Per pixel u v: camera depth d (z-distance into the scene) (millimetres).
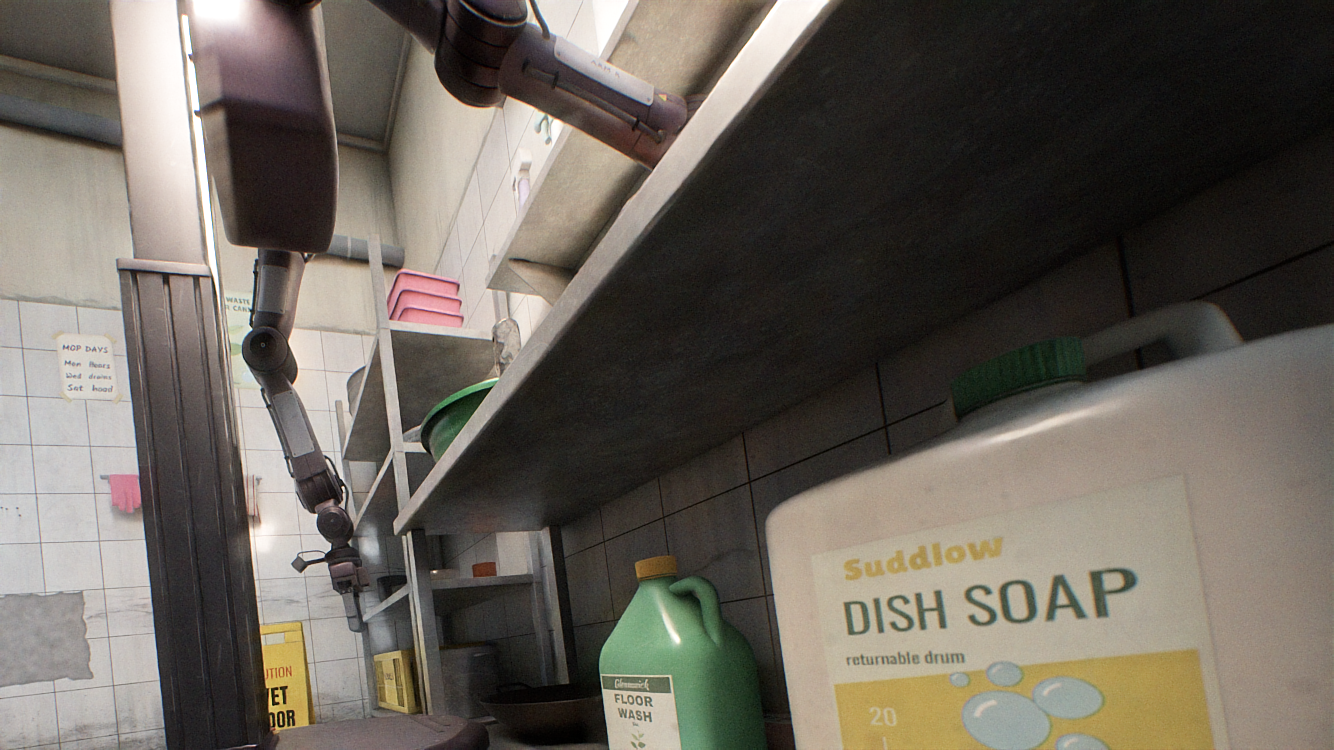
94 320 2047
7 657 1874
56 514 1957
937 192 383
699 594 550
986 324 554
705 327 522
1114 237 458
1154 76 313
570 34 1146
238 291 2240
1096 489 265
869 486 360
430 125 1968
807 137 326
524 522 1260
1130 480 255
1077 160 369
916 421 621
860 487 366
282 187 746
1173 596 247
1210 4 276
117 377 2060
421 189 2131
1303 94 337
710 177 347
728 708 529
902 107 314
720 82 317
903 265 462
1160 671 252
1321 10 286
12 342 1949
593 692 1136
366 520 1992
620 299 462
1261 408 223
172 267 633
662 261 421
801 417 751
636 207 393
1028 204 406
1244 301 410
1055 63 298
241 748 618
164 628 606
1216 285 421
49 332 1992
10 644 1880
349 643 2292
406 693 1743
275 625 1912
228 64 620
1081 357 341
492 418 672
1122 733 265
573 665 1313
